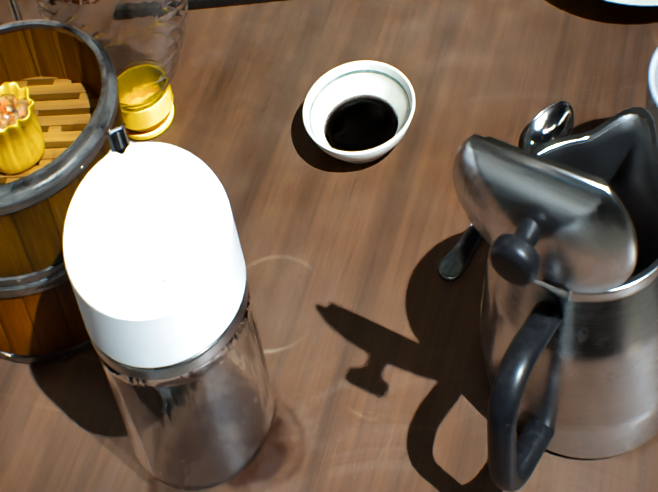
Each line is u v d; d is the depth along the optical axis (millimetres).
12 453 754
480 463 706
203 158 870
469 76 879
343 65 869
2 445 758
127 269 630
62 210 726
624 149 696
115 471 736
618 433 675
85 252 635
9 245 728
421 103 871
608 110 842
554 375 658
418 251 797
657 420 683
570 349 644
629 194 710
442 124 857
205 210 641
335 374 753
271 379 758
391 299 779
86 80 796
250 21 944
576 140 682
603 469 693
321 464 720
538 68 874
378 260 798
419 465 710
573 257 577
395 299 778
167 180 650
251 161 862
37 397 774
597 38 882
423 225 809
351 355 759
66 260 632
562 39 887
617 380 652
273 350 770
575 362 647
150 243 637
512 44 891
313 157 856
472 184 588
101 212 644
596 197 551
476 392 732
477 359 745
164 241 637
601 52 874
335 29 926
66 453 748
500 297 666
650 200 699
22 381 783
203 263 626
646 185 695
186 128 889
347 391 745
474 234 793
